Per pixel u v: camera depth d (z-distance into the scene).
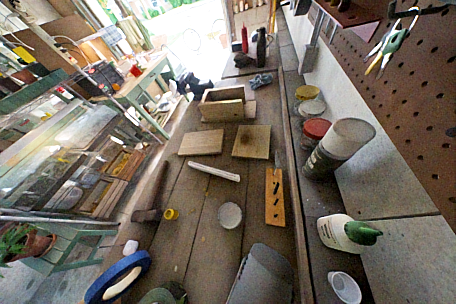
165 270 0.357
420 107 0.150
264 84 0.771
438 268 0.148
